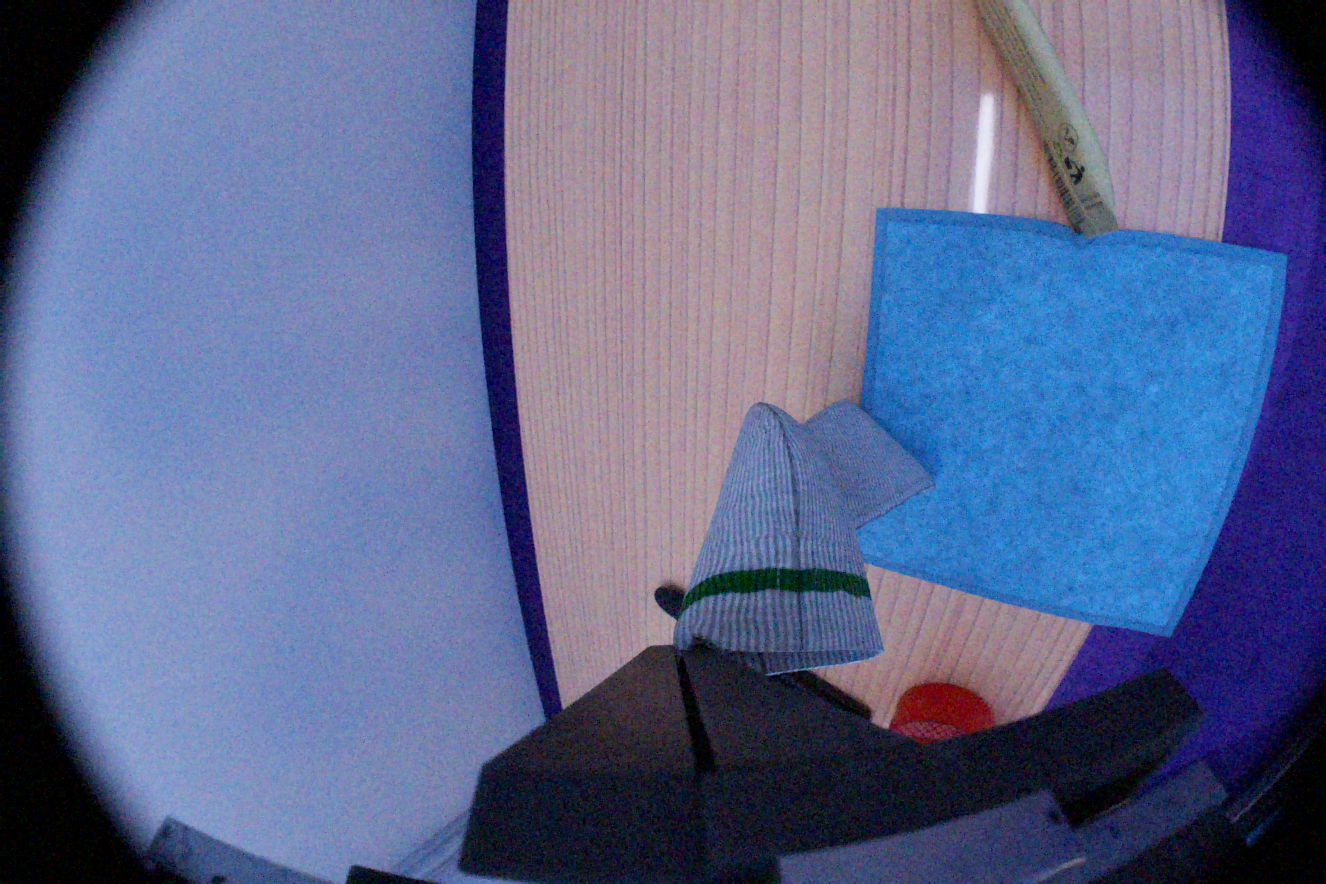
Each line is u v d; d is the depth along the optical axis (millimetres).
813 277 287
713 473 376
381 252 392
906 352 266
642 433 407
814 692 358
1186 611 201
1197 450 184
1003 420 244
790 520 132
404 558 480
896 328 266
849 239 268
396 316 421
